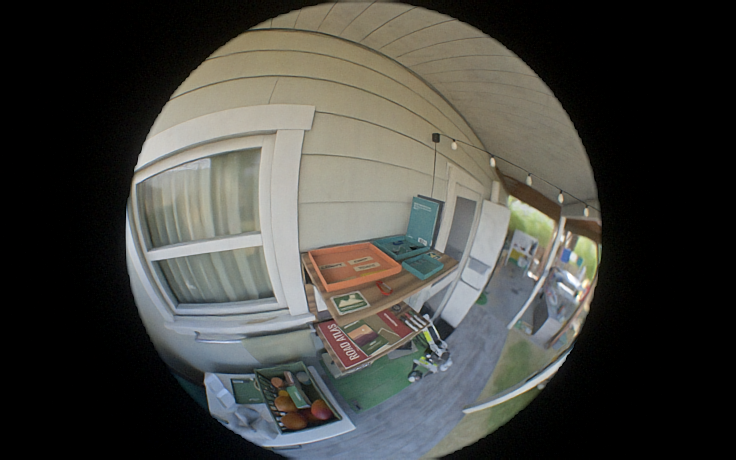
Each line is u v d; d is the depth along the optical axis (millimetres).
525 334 1072
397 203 711
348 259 531
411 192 726
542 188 898
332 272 449
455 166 917
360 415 632
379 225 690
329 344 555
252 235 445
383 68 361
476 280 1603
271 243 497
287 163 392
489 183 1594
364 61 309
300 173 439
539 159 468
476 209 1409
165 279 206
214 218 394
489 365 922
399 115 526
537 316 1167
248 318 481
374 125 500
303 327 667
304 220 507
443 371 1119
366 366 770
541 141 276
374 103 449
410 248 662
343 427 256
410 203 760
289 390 356
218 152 260
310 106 338
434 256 614
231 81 124
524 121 272
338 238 599
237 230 487
